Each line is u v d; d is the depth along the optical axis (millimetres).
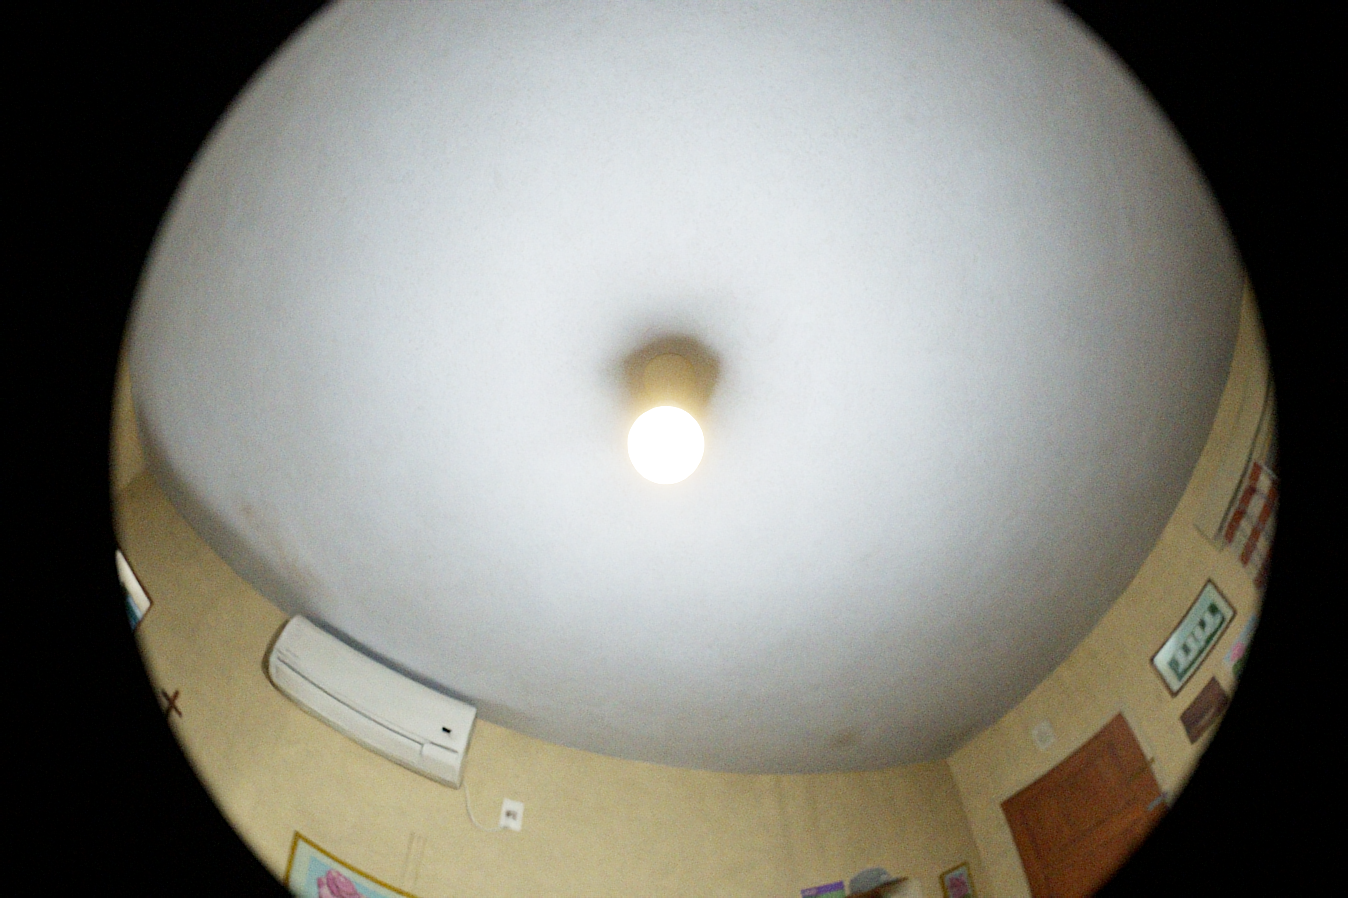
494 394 627
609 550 787
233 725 436
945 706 1314
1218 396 653
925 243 532
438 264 515
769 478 725
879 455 713
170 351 411
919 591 905
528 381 622
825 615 914
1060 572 966
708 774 1375
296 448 639
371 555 788
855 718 1231
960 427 692
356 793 636
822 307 587
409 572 813
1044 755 1179
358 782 675
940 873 998
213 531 758
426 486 703
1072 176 418
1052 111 348
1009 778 1296
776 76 405
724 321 594
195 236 292
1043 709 1360
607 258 541
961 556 861
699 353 616
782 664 1002
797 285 570
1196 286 451
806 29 353
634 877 861
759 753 1318
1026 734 1374
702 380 637
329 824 468
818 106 429
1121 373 631
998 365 632
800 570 835
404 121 376
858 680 1087
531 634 910
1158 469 806
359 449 655
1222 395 649
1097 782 752
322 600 885
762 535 785
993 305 576
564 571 811
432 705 961
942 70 363
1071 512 837
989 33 283
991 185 467
